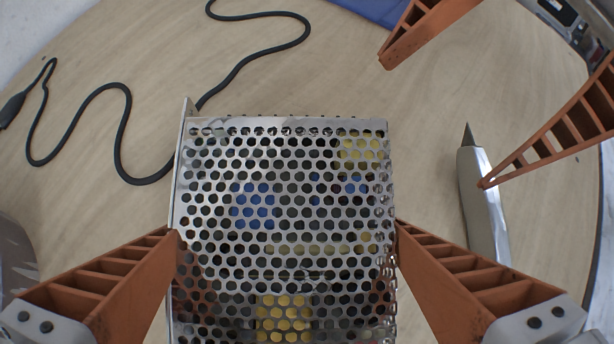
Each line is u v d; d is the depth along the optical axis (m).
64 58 0.253
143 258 0.087
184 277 0.111
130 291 0.072
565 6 0.816
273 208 0.133
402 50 0.114
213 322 0.135
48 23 0.257
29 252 0.155
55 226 0.176
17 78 0.240
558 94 0.294
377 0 0.309
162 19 0.281
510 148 0.240
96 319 0.053
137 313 0.074
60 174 0.195
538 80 0.297
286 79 0.249
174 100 0.232
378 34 0.288
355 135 0.139
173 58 0.254
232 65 0.253
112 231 0.181
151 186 0.199
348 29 0.287
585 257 0.196
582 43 2.018
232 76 0.241
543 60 0.324
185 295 0.130
